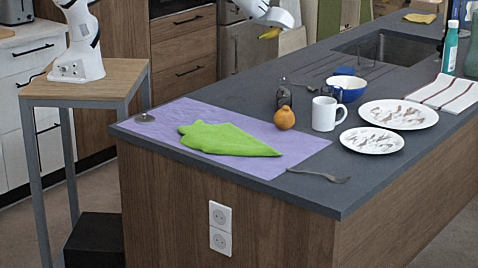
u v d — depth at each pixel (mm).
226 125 2291
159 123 2313
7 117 3380
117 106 2453
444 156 3146
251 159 2063
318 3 5864
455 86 2628
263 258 2040
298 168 2012
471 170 3544
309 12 5948
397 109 2414
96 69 2598
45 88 2518
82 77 2583
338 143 2172
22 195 3667
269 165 2027
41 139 3585
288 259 1975
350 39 3251
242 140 2172
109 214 3062
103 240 2866
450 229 3417
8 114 3380
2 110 3346
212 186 2080
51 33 3416
